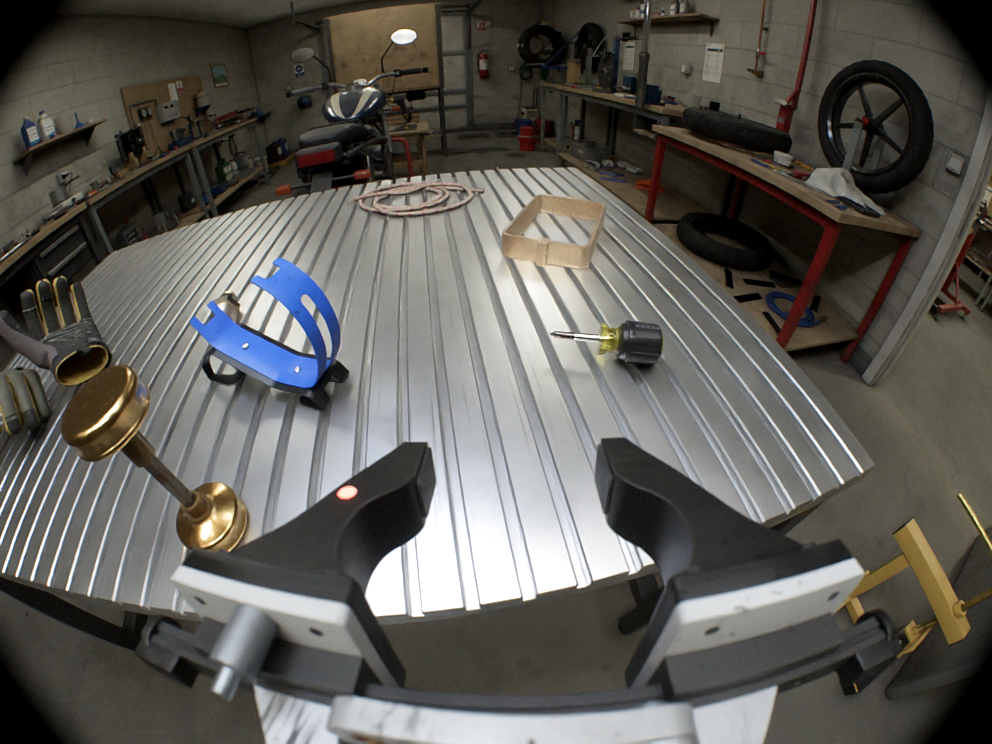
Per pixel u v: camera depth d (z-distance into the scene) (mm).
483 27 4586
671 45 2241
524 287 455
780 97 1511
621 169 3202
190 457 274
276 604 54
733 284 1679
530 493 259
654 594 631
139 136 1976
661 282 462
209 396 335
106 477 251
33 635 534
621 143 3492
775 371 340
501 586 212
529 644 807
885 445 1130
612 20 2872
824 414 295
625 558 221
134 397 142
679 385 334
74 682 495
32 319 289
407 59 3403
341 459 280
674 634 52
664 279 468
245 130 4312
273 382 316
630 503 101
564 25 3918
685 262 506
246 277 508
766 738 533
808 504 237
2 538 171
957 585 596
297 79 4574
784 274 1796
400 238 566
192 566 59
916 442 1112
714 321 409
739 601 50
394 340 383
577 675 742
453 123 5687
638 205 2445
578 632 823
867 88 963
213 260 571
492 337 383
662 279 468
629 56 2842
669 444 284
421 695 55
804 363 1517
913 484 971
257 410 320
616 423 301
